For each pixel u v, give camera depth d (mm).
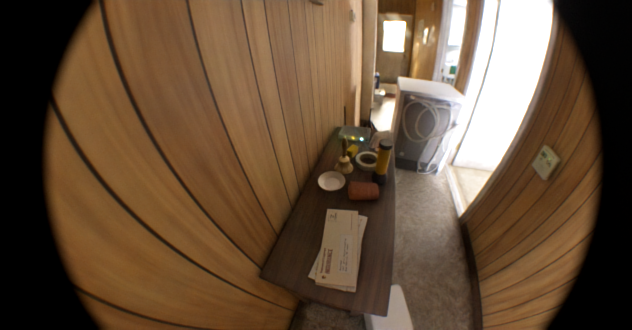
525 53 809
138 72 120
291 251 458
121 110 112
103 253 92
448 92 1282
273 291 511
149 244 151
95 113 86
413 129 1470
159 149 164
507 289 494
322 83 709
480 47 1006
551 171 406
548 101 426
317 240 483
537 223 450
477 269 802
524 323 289
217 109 244
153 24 115
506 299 469
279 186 484
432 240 1124
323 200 604
